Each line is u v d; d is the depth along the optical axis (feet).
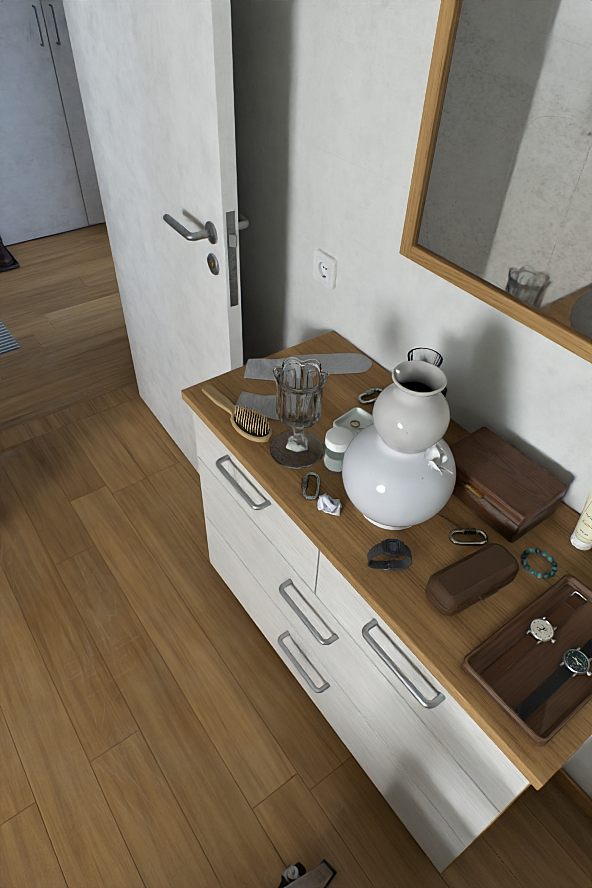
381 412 3.055
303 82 4.161
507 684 2.858
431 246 3.752
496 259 3.394
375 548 3.252
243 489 4.305
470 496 3.610
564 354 3.325
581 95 2.675
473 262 3.535
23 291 10.303
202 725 5.210
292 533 3.878
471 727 2.975
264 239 5.387
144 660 5.613
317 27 3.851
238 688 5.454
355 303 4.676
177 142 4.380
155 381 7.381
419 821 4.083
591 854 4.619
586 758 4.591
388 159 3.807
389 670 3.500
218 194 4.154
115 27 4.521
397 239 4.025
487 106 3.066
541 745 2.650
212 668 5.582
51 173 11.166
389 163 3.813
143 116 4.707
